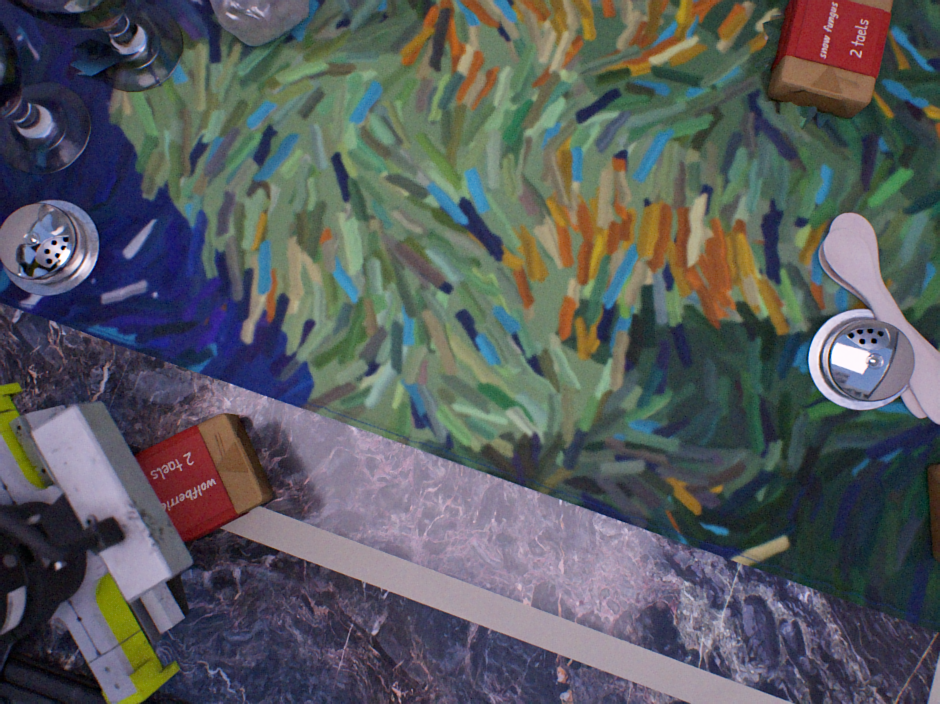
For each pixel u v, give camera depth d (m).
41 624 0.374
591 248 0.546
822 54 0.533
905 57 0.565
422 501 0.523
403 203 0.550
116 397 0.532
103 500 0.342
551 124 0.558
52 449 0.344
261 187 0.551
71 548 0.303
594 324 0.539
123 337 0.537
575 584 0.516
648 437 0.528
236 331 0.538
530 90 0.561
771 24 0.563
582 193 0.551
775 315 0.540
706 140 0.556
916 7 0.570
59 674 0.500
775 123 0.557
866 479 0.525
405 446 0.528
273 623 0.513
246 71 0.563
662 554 0.519
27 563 0.360
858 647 0.511
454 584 0.516
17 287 0.541
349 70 0.563
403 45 0.566
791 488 0.524
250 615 0.513
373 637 0.511
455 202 0.550
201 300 0.540
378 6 0.570
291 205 0.550
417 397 0.532
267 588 0.516
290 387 0.532
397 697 0.507
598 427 0.529
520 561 0.518
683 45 0.566
